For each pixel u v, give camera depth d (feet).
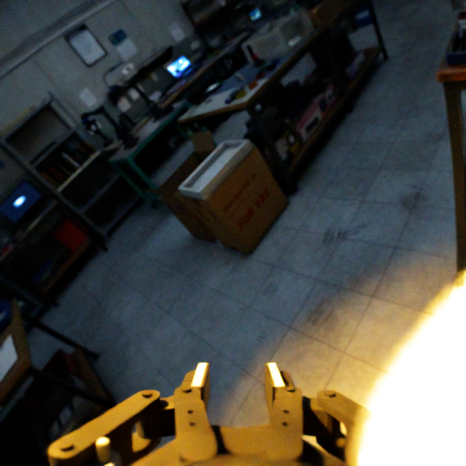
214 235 7.405
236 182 5.767
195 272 7.027
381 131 6.863
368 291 4.414
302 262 5.494
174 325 6.181
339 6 7.053
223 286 6.189
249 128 8.332
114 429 0.341
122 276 8.804
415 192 5.145
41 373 3.929
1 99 9.127
